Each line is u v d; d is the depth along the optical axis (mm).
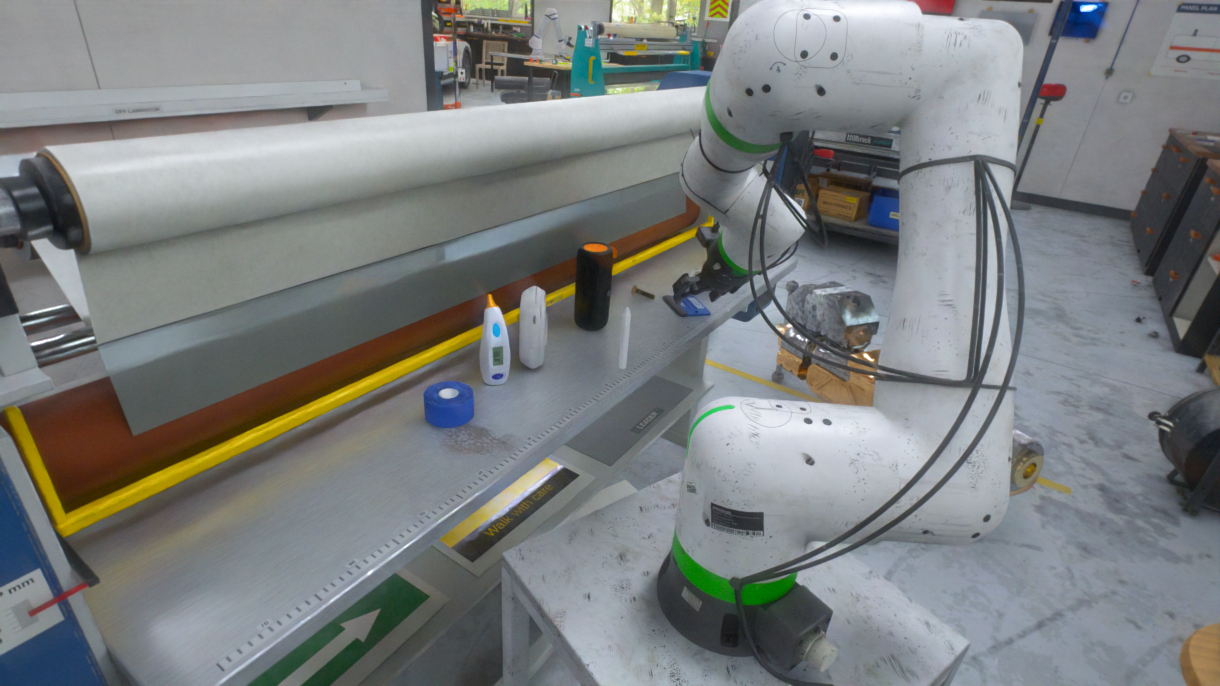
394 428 922
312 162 686
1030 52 6238
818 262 4504
